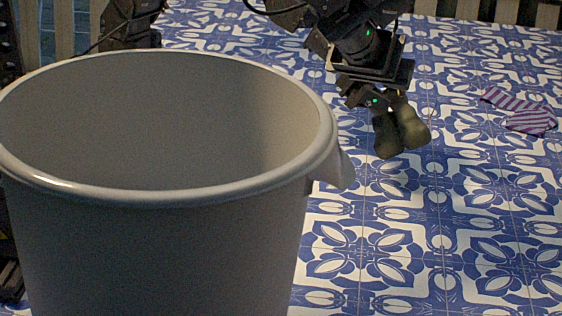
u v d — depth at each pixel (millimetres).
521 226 1319
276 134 893
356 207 1342
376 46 1170
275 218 723
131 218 660
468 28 2174
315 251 1226
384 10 1114
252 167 931
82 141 911
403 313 1108
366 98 1323
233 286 727
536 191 1423
